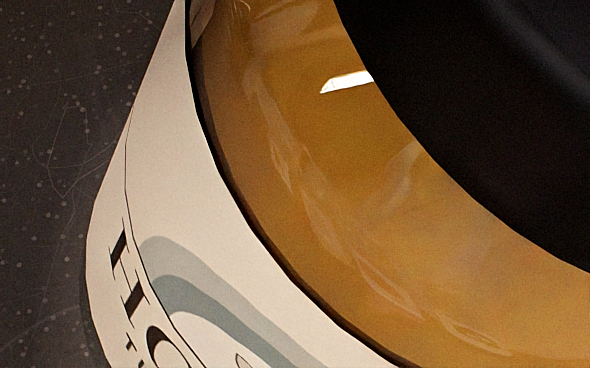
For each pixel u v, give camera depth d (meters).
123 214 0.134
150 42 0.300
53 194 0.288
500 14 0.071
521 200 0.082
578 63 0.071
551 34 0.071
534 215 0.083
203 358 0.128
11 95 0.296
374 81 0.084
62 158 0.291
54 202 0.288
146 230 0.125
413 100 0.081
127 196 0.131
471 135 0.080
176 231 0.116
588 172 0.077
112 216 0.139
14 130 0.293
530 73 0.072
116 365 0.155
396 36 0.079
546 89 0.072
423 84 0.079
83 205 0.288
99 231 0.149
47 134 0.293
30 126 0.294
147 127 0.120
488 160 0.080
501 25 0.071
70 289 0.281
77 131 0.293
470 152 0.081
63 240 0.285
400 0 0.077
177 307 0.126
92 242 0.155
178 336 0.130
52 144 0.292
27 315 0.279
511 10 0.071
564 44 0.071
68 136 0.293
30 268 0.283
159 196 0.118
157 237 0.122
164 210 0.118
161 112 0.113
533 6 0.071
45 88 0.297
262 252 0.103
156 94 0.116
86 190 0.289
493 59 0.073
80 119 0.294
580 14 0.073
